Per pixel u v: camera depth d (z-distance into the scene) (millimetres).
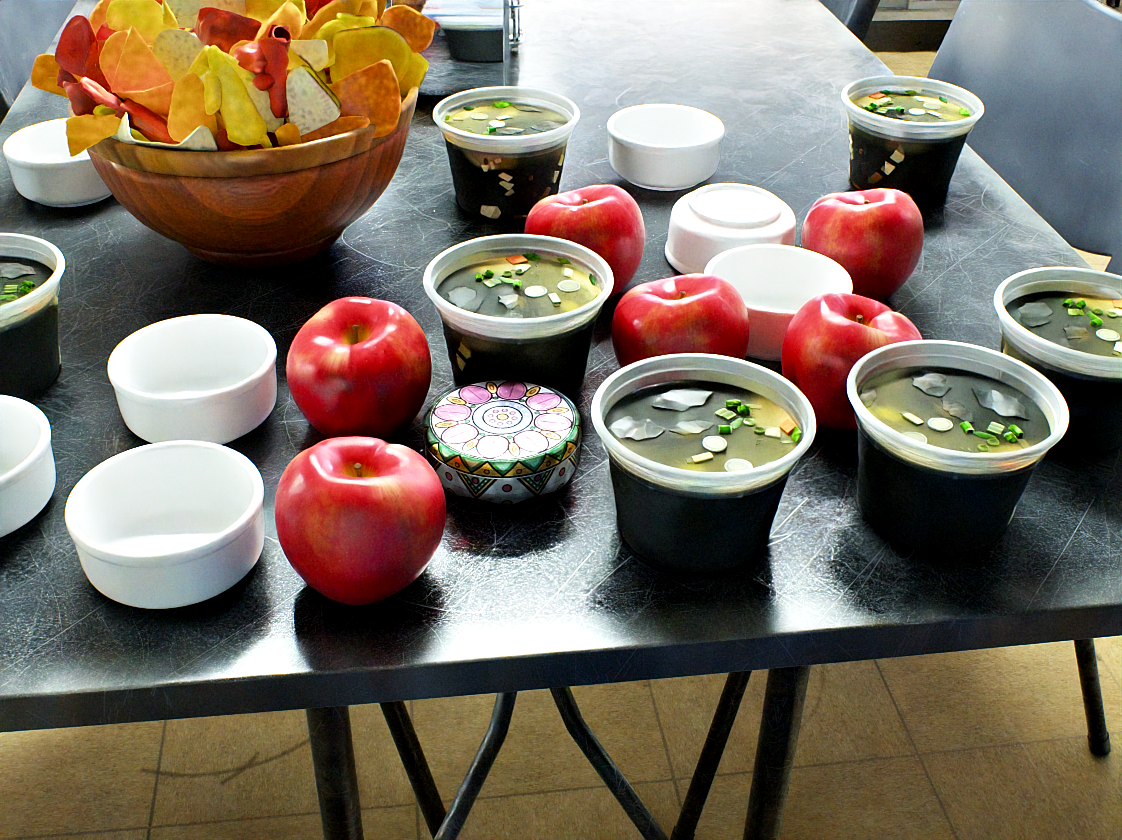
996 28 1431
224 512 707
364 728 1561
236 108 835
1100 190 1289
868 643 659
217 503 711
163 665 622
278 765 1511
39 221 1028
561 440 715
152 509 707
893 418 698
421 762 1223
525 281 822
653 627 650
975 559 697
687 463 660
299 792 1479
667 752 1538
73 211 1044
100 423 792
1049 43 1371
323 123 855
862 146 1068
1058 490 750
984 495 669
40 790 1472
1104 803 1479
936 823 1454
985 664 1666
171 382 817
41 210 1045
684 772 1513
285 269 964
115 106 839
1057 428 665
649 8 1532
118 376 768
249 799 1469
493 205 1028
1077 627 674
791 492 745
